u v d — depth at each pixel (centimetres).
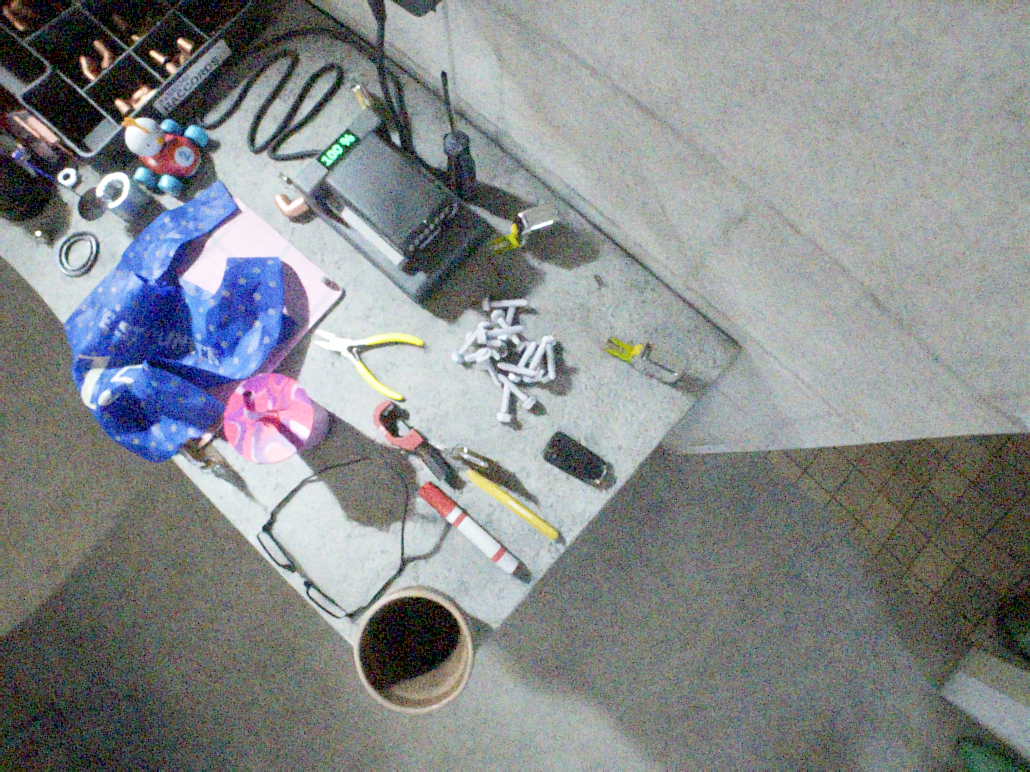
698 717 128.7
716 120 38.6
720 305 59.7
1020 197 26.9
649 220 56.7
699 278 58.4
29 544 140.3
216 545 138.8
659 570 134.3
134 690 133.7
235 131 69.4
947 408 43.0
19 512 141.6
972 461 134.9
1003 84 24.2
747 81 33.5
